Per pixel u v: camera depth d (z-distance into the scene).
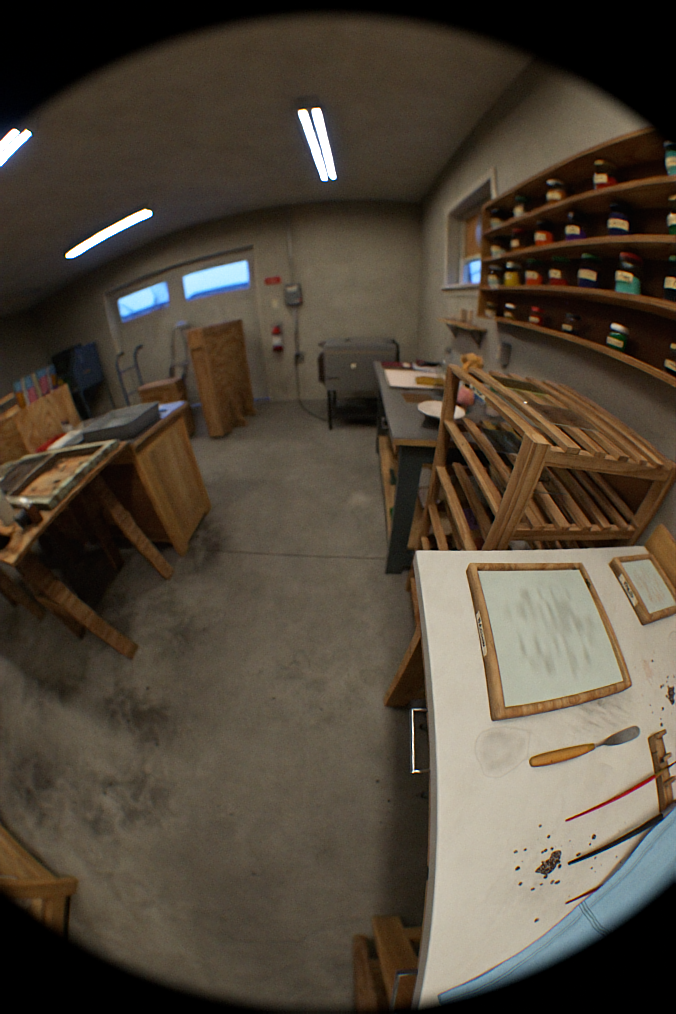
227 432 3.029
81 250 1.474
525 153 0.389
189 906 0.294
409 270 2.540
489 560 0.449
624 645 0.281
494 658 0.298
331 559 1.615
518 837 0.138
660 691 0.201
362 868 0.491
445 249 1.599
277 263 2.588
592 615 0.321
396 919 0.291
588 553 0.435
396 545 1.372
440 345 2.196
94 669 1.039
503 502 0.465
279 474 2.311
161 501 1.417
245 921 0.286
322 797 0.720
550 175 0.320
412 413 1.163
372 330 3.083
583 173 0.228
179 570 1.569
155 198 1.241
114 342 3.165
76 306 2.677
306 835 0.601
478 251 1.347
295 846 0.565
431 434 1.001
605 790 0.139
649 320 0.317
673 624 0.271
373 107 0.520
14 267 1.034
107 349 3.225
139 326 3.144
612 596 0.353
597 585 0.377
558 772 0.183
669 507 0.366
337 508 1.954
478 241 1.271
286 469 2.365
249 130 0.683
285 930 0.271
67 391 1.426
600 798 0.134
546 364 0.827
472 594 0.394
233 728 0.923
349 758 0.837
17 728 0.655
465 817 0.174
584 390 0.646
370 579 1.498
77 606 0.905
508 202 0.620
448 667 0.320
